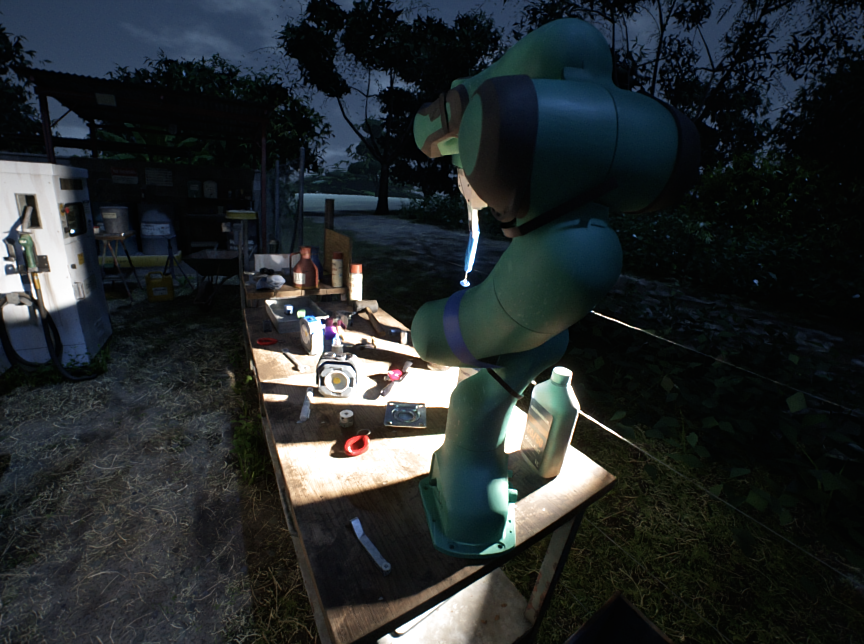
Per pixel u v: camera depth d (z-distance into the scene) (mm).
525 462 740
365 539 511
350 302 1703
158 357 2583
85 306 2257
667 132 251
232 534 1284
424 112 559
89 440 1633
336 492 608
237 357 2586
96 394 2012
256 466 1578
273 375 984
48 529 1153
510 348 426
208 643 919
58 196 1936
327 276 2260
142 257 5291
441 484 572
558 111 235
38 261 1920
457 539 523
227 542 1251
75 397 1948
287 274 2181
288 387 933
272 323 1371
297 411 833
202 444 1754
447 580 469
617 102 243
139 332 2972
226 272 3940
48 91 3691
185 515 1331
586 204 276
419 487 637
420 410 872
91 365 2127
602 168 252
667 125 252
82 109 4923
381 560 479
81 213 2339
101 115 5229
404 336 1300
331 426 795
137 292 4063
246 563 1183
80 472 1433
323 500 586
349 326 1431
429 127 544
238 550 1227
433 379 1074
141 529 1233
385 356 1196
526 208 276
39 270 1895
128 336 2864
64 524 1185
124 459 1557
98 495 1339
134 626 922
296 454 689
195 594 1046
